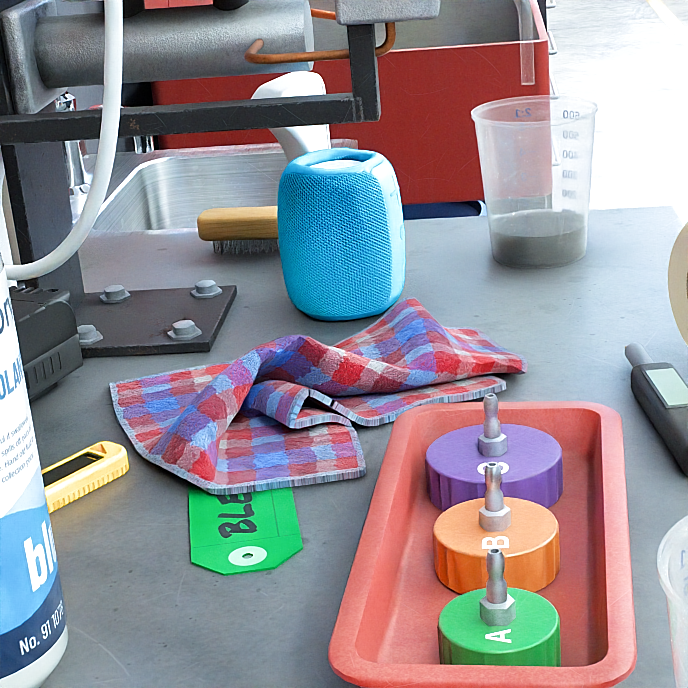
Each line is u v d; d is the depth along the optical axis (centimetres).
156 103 198.0
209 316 99.9
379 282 97.4
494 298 100.8
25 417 56.8
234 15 91.2
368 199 95.1
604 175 474.7
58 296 89.8
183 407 85.8
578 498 70.9
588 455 74.7
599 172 478.9
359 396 85.0
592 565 64.5
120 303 104.2
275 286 107.5
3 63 90.7
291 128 103.2
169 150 176.0
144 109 86.3
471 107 194.0
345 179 94.5
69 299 90.4
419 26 276.1
